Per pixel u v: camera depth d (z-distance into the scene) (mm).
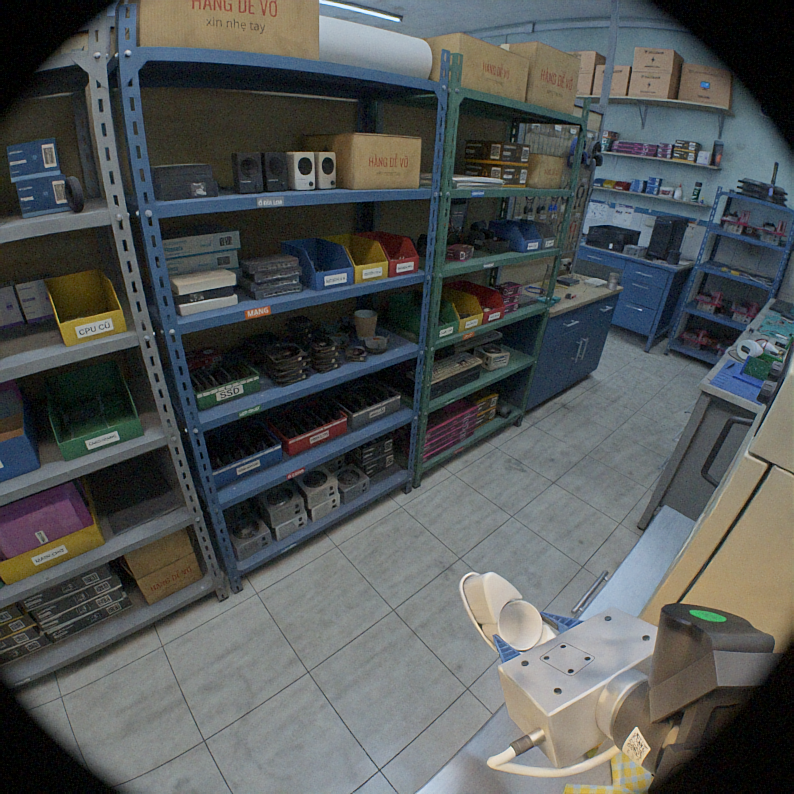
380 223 1907
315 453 1662
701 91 3145
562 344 2726
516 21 4289
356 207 1788
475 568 1798
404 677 1391
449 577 1755
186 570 1497
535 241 2031
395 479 2104
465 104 1740
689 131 3515
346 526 1978
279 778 1097
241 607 1594
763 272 3436
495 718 574
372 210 1790
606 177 4301
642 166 3978
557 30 4067
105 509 1333
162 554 1384
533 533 1975
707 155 3332
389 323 1997
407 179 1388
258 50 911
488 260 1827
